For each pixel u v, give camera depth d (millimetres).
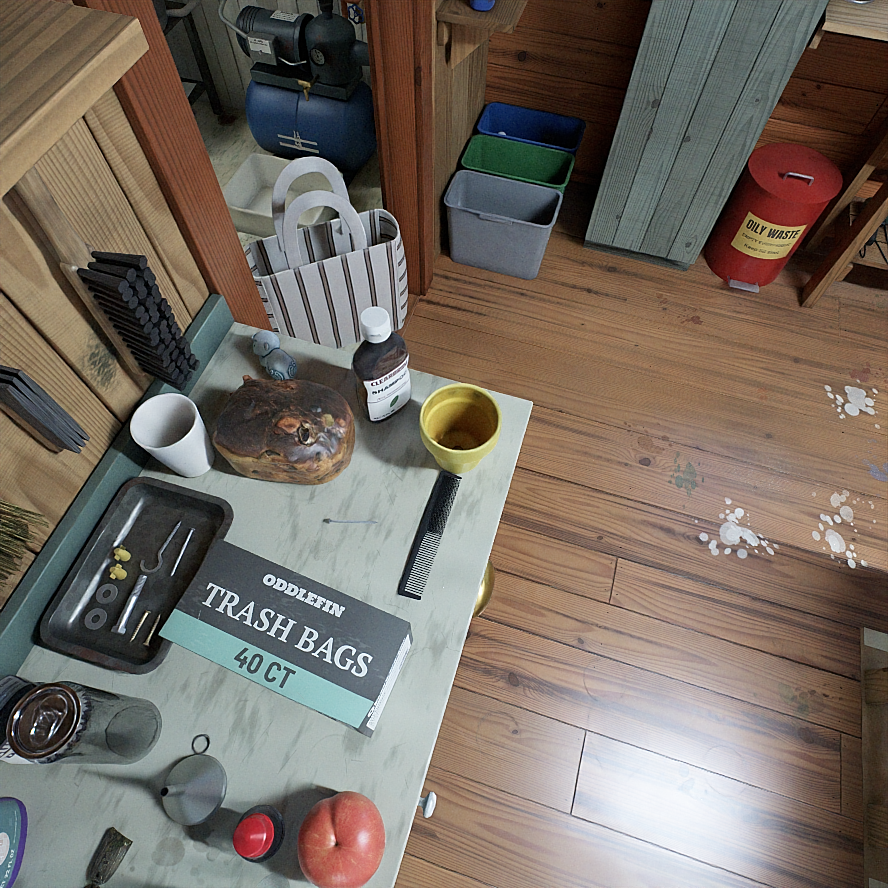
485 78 2189
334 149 2216
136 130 652
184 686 678
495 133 2157
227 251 863
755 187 1910
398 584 736
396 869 599
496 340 2051
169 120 679
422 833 1372
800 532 1734
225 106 2651
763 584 1659
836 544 1717
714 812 1399
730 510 1763
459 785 1418
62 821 614
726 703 1512
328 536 765
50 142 349
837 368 2015
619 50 1986
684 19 1505
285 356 854
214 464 811
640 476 1812
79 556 729
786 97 1954
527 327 2080
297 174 1572
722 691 1526
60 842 606
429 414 771
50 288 608
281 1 2187
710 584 1661
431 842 1364
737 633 1595
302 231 1738
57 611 689
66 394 668
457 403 787
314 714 666
